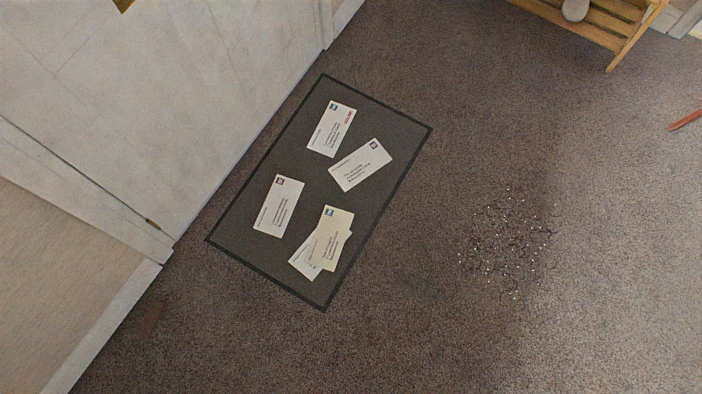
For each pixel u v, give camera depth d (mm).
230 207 1805
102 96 1102
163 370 1616
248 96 1690
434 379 1605
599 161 1868
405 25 2081
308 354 1632
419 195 1822
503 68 2008
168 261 1739
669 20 2003
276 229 1769
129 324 1666
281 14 1608
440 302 1689
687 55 2029
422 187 1833
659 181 1840
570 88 1976
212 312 1679
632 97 1962
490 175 1849
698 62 2017
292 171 1850
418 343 1644
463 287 1707
